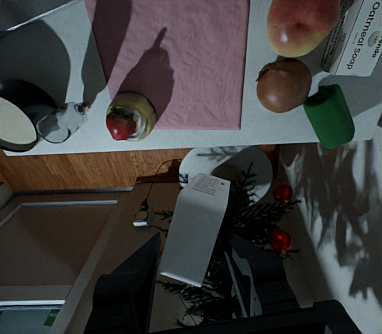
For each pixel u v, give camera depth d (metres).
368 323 0.485
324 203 0.677
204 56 0.342
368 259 0.472
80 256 1.162
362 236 0.489
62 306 0.945
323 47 0.329
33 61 0.356
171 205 1.236
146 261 0.152
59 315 0.917
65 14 0.318
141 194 1.327
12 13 0.306
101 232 1.245
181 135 0.421
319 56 0.336
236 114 0.393
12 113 0.346
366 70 0.314
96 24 0.323
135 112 0.352
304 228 0.870
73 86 0.376
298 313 0.112
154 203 1.258
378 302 0.448
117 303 0.120
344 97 0.342
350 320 0.109
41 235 1.295
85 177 1.468
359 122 0.393
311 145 0.764
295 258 0.933
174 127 0.412
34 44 0.342
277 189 0.569
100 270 0.954
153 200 1.278
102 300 0.119
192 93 0.375
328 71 0.319
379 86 0.358
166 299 0.840
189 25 0.319
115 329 0.109
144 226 1.130
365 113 0.384
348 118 0.343
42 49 0.345
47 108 0.374
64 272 1.097
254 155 0.825
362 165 0.478
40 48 0.345
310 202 0.794
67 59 0.352
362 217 0.486
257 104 0.382
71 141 0.438
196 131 0.416
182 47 0.336
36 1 0.297
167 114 0.398
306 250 0.856
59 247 1.217
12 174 1.476
